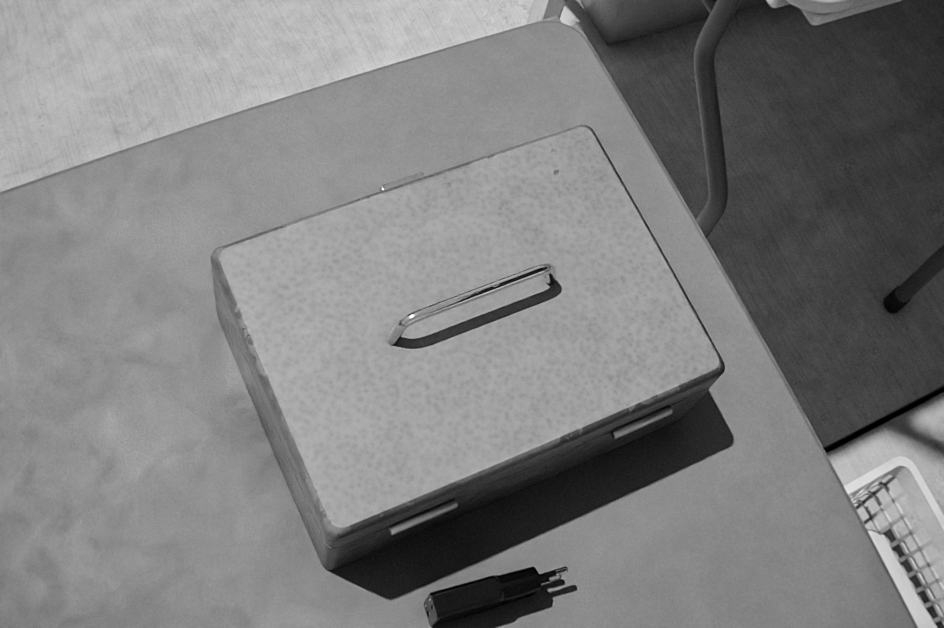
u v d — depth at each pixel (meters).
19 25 1.619
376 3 1.728
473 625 0.669
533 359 0.649
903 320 1.645
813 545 0.721
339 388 0.624
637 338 0.664
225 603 0.651
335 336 0.636
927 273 1.537
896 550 1.496
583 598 0.685
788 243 1.667
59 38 1.620
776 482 0.735
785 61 1.809
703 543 0.711
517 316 0.658
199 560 0.659
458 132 0.805
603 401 0.645
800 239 1.673
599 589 0.689
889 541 1.500
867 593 0.713
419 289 0.655
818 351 1.601
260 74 1.645
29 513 0.653
